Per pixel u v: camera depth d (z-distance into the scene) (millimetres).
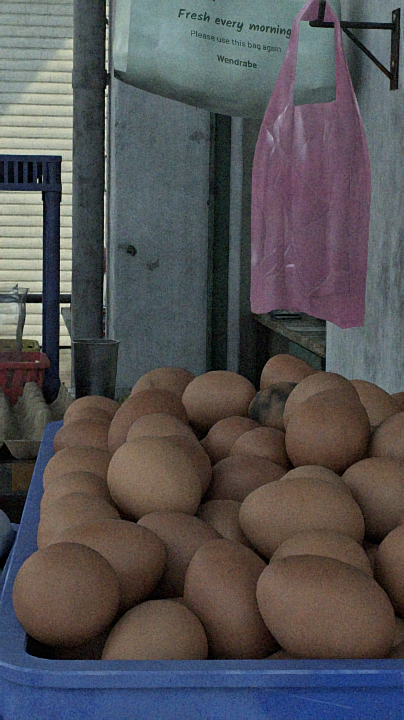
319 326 3484
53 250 2254
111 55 3831
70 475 743
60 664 556
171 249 3745
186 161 3724
